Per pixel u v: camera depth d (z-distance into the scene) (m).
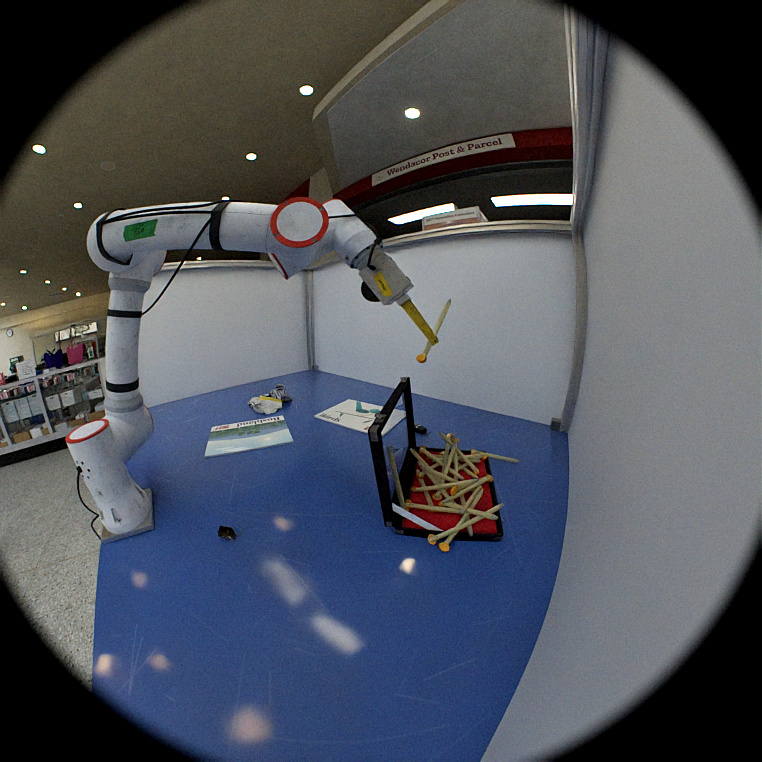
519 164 1.103
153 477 0.412
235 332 1.251
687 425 0.056
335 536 0.360
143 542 0.219
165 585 0.163
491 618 0.172
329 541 0.347
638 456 0.126
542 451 0.574
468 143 1.120
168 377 0.967
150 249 0.204
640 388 0.153
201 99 0.565
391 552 0.325
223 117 0.902
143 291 0.308
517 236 0.664
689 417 0.055
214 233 0.222
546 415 0.737
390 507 0.350
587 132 0.109
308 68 0.606
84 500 0.621
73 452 0.152
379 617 0.203
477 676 0.091
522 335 0.758
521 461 0.546
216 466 0.528
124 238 0.159
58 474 0.629
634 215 0.110
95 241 0.130
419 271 0.999
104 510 0.186
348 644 0.158
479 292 0.838
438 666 0.117
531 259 0.656
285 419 0.864
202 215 0.202
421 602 0.223
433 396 1.092
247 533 0.336
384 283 0.387
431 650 0.143
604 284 0.314
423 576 0.271
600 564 0.107
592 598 0.082
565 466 0.478
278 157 1.895
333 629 0.180
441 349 1.016
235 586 0.218
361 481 0.526
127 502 0.237
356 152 1.428
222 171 1.825
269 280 1.345
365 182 1.946
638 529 0.077
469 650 0.131
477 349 0.900
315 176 2.458
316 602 0.222
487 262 0.780
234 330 1.244
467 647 0.137
